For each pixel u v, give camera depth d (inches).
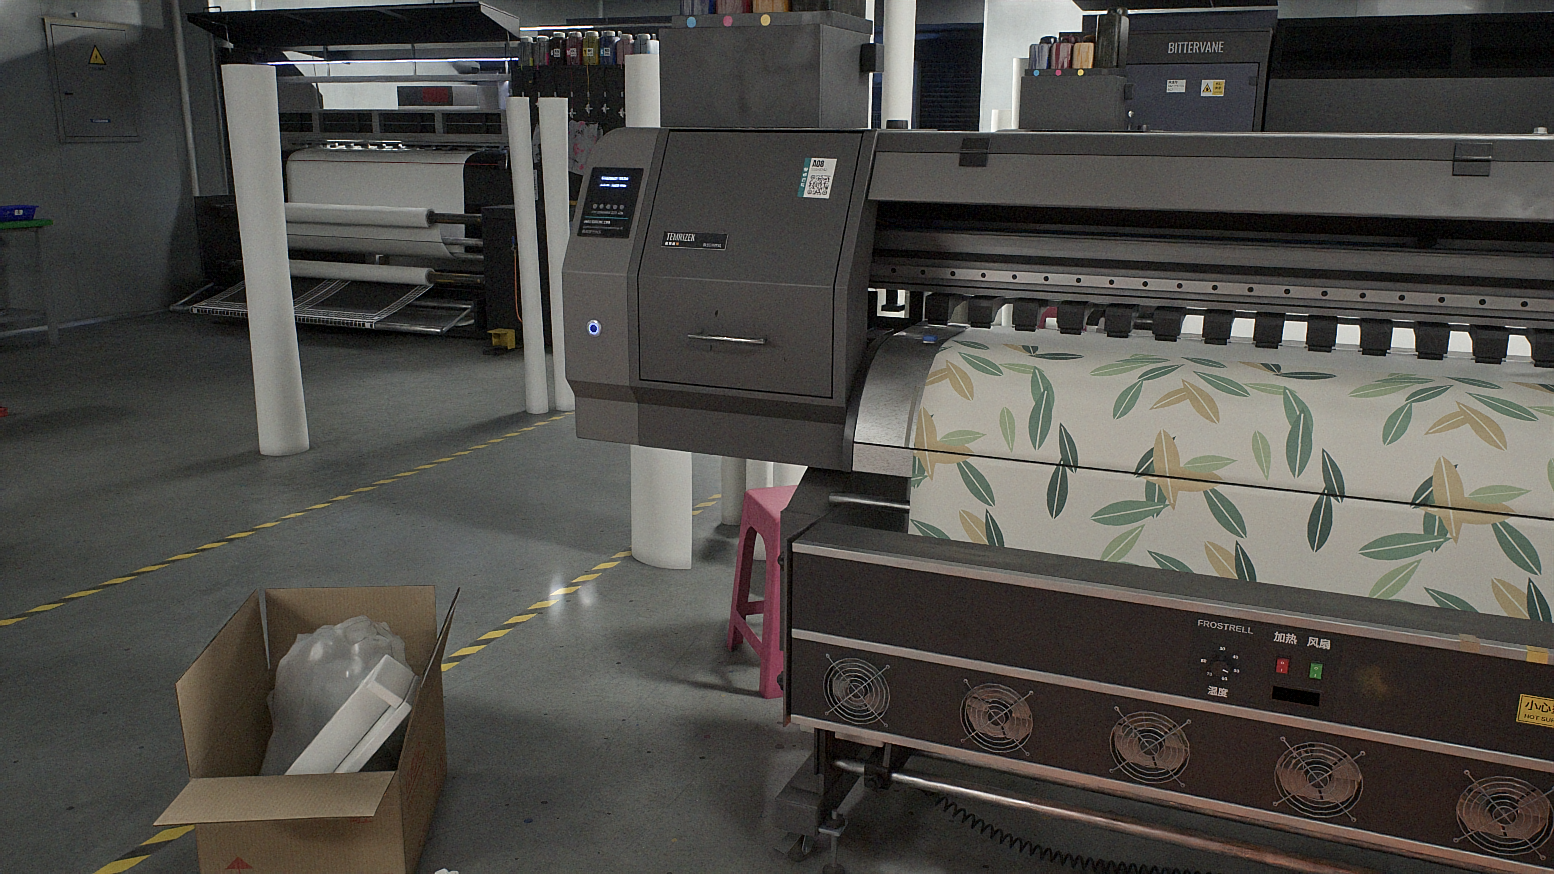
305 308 323.53
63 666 127.21
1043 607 73.71
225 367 283.34
